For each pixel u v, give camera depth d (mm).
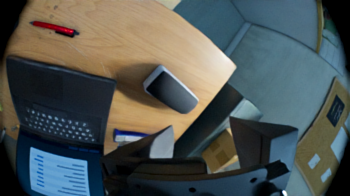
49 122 178
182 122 392
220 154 414
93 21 135
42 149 155
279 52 680
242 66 977
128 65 213
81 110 208
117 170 51
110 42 172
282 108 622
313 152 314
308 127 413
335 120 201
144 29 181
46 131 184
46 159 151
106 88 206
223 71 315
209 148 466
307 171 298
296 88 544
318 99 371
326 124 273
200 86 319
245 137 70
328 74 284
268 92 740
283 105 619
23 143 106
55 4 72
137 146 70
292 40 563
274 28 676
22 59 74
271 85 726
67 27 116
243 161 74
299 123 483
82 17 120
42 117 162
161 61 234
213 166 426
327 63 282
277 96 672
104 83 199
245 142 70
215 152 436
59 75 145
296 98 536
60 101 172
